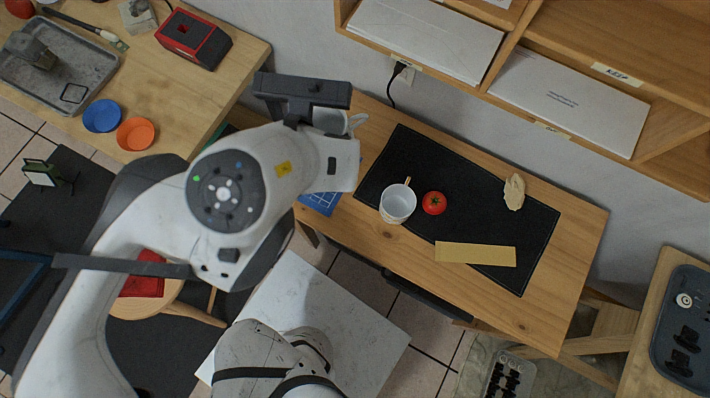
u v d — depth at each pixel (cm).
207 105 99.2
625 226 98.8
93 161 174.2
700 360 83.5
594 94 59.0
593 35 45.2
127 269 33.8
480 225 89.4
